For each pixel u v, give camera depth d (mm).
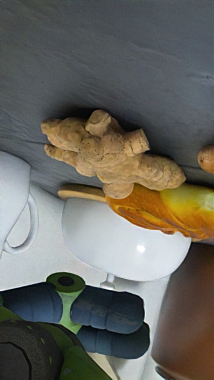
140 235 620
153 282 1382
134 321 147
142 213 455
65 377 83
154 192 435
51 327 96
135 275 658
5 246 621
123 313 146
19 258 823
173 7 178
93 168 368
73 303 148
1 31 248
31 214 657
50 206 875
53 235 900
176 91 252
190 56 210
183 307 836
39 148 508
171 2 175
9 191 578
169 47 208
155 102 276
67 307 149
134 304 148
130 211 458
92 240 636
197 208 421
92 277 1060
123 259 631
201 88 239
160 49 213
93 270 1058
